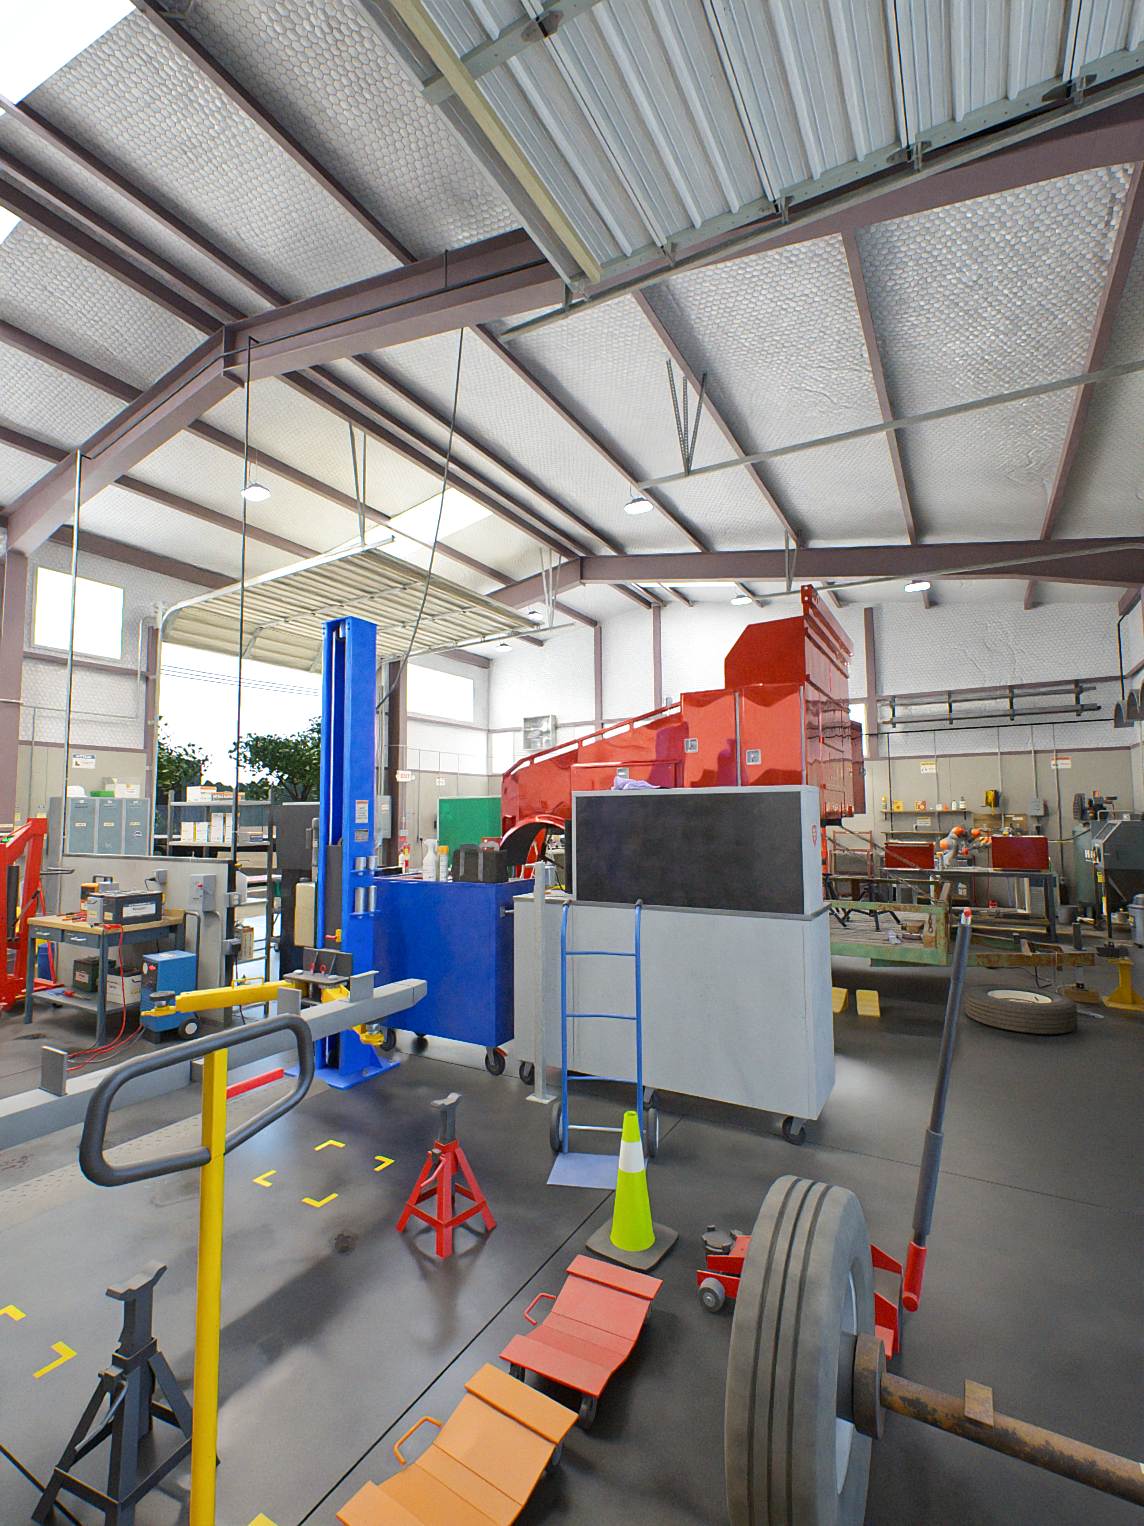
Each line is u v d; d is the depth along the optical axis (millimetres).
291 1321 2133
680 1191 2847
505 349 5890
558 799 6828
